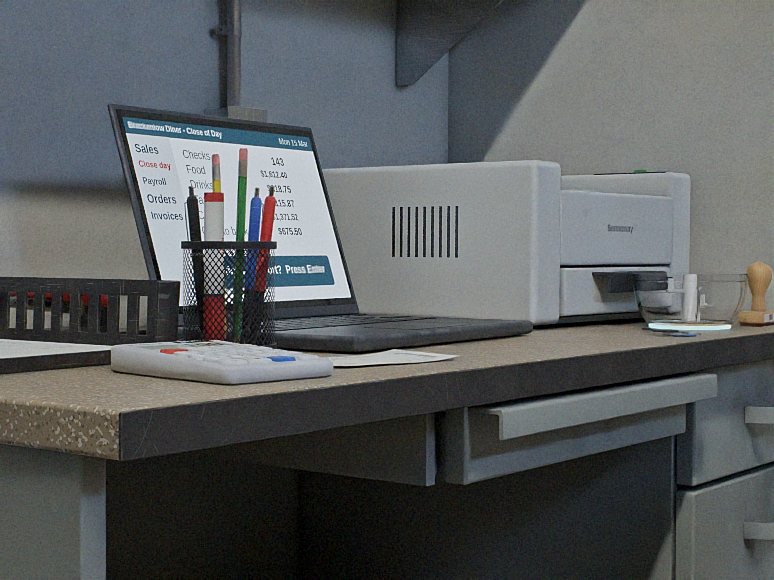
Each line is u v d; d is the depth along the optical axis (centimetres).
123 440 79.5
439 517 165.1
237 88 170.7
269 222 118.4
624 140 193.2
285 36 181.7
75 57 154.2
